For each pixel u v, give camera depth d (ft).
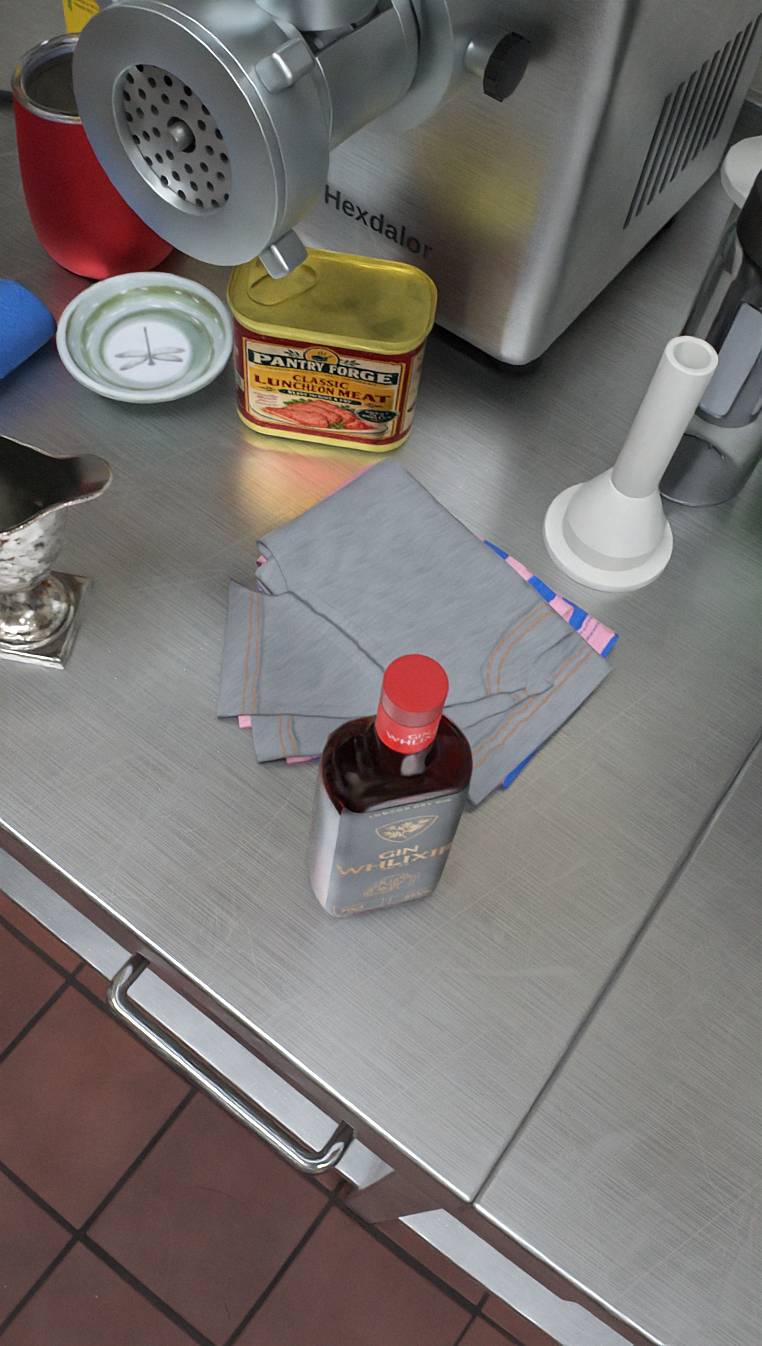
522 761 1.633
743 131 2.283
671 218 2.255
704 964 1.519
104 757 1.599
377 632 1.672
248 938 1.487
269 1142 1.612
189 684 1.668
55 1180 3.878
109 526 1.799
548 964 1.502
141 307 1.995
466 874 1.555
